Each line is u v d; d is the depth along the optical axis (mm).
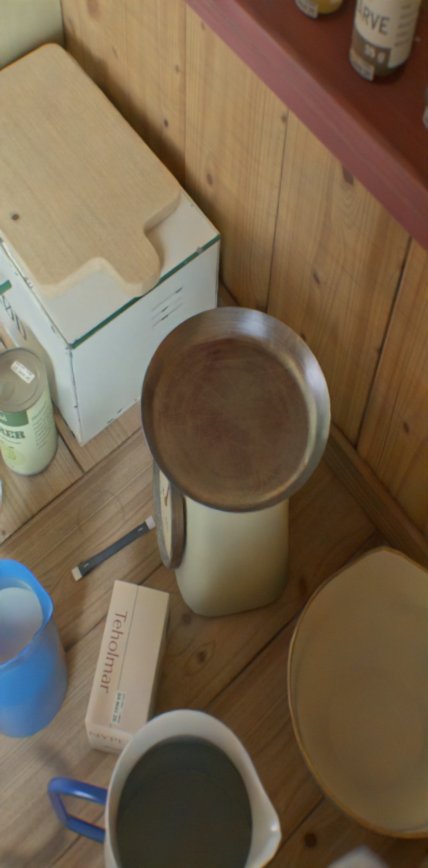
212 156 969
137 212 953
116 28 1035
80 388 943
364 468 958
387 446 914
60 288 906
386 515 945
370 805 809
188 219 976
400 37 541
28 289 918
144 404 793
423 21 604
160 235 962
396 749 854
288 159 844
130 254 923
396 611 880
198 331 845
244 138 896
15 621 816
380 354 868
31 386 924
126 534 957
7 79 1053
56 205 953
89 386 953
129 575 941
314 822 825
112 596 850
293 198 866
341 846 815
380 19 533
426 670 873
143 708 799
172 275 941
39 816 818
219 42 859
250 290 1030
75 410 961
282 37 589
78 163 986
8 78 1053
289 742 861
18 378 929
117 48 1055
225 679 889
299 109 569
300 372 833
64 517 971
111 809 622
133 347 972
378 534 976
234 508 762
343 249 829
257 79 831
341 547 966
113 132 1014
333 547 966
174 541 841
